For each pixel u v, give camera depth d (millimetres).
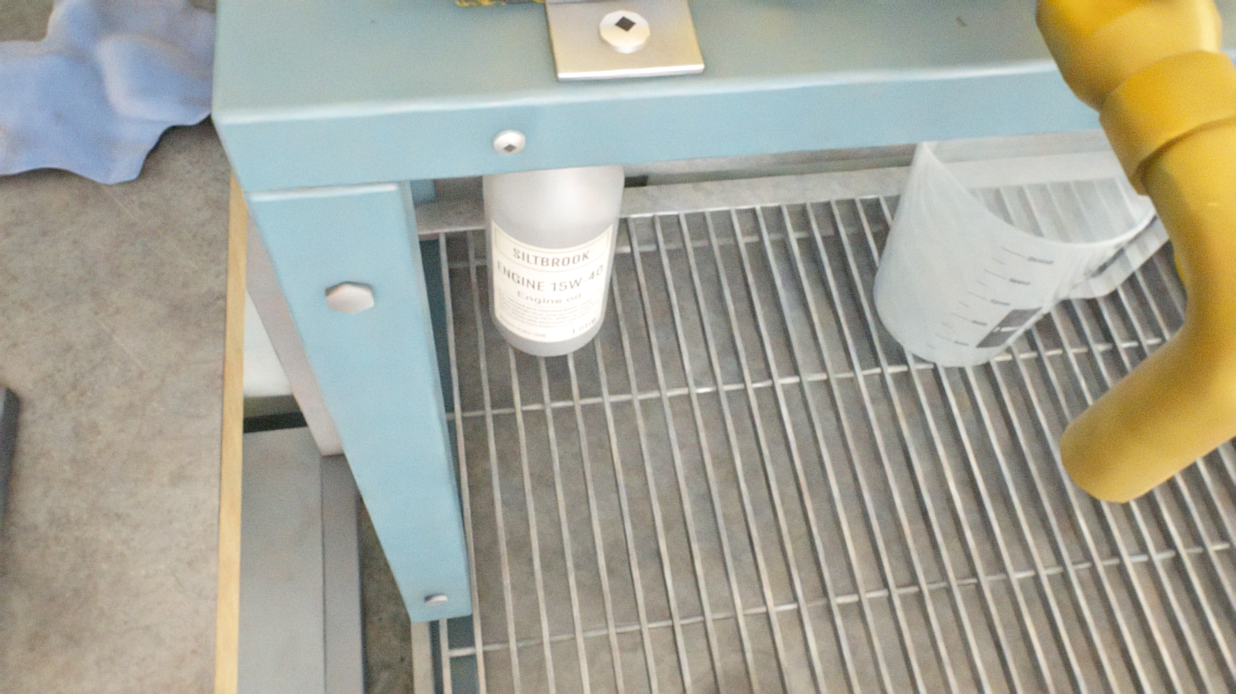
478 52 245
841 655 681
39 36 573
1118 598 790
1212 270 184
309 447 1223
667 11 252
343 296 296
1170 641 777
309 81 236
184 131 548
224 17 244
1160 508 746
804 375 777
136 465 455
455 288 881
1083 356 896
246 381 1225
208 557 438
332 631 1120
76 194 523
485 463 805
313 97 234
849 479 822
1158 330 827
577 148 258
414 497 460
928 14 263
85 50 529
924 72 254
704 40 252
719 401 767
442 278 830
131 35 538
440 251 843
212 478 455
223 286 503
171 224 519
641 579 769
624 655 740
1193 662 694
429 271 832
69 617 421
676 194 852
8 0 584
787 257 924
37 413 464
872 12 262
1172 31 198
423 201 827
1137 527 740
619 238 900
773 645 683
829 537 797
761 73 248
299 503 1188
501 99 239
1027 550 726
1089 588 792
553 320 715
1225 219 183
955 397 866
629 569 772
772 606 688
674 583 769
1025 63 258
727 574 701
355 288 295
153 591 429
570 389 842
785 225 847
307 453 1219
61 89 517
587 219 620
